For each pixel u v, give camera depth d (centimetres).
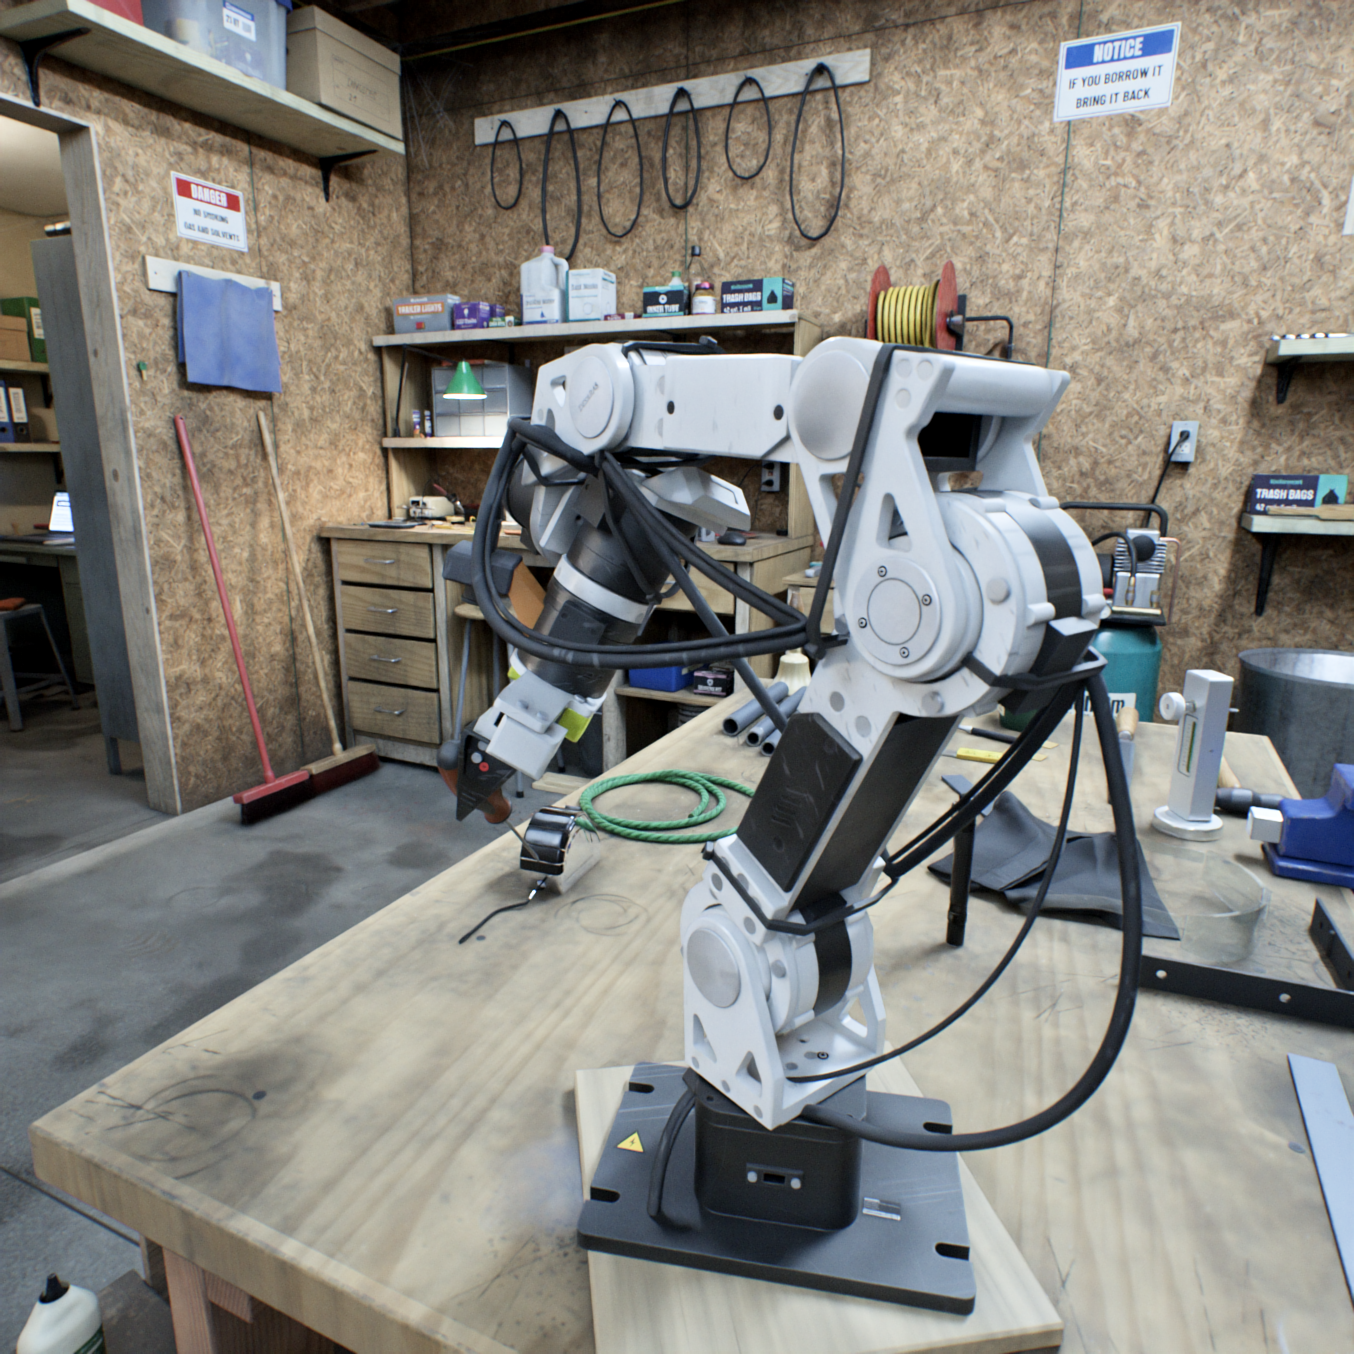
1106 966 68.3
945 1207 43.5
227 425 300.9
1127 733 120.3
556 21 321.8
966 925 74.3
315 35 276.8
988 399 30.8
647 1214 43.0
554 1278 42.0
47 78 241.2
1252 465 260.8
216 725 309.7
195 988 203.9
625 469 48.5
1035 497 31.8
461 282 360.9
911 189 284.1
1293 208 244.8
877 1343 37.7
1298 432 254.5
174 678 293.4
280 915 236.8
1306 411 252.8
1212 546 269.4
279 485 314.1
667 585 282.3
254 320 294.8
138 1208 47.8
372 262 350.1
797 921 40.6
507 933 72.7
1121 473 275.7
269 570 322.7
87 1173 49.4
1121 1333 39.5
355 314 345.4
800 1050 44.7
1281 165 244.0
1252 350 255.2
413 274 369.8
